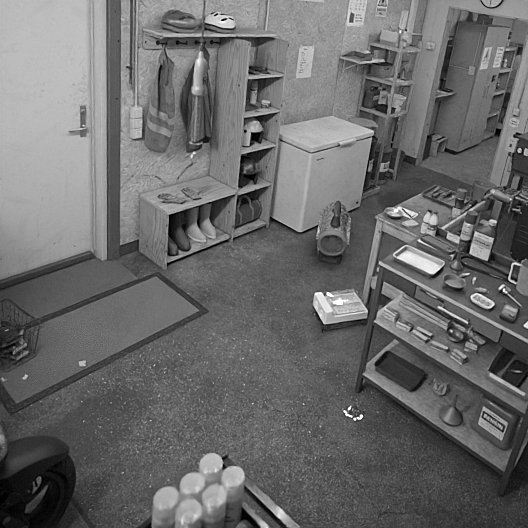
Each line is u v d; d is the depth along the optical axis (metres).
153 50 3.471
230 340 3.137
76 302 3.245
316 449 2.510
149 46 3.410
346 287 3.853
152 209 3.676
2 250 3.221
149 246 3.794
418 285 2.512
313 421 2.663
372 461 2.492
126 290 3.432
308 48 4.730
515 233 3.770
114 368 2.799
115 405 2.578
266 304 3.520
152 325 3.152
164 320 3.211
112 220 3.627
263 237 4.373
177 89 3.726
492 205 5.799
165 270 3.719
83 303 3.248
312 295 3.695
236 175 4.019
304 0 4.481
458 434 2.549
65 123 3.283
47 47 3.051
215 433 2.511
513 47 7.968
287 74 4.618
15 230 3.246
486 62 7.107
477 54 6.917
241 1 3.936
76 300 3.267
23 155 3.139
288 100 4.742
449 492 2.398
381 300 3.762
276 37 4.359
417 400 2.719
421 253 2.716
